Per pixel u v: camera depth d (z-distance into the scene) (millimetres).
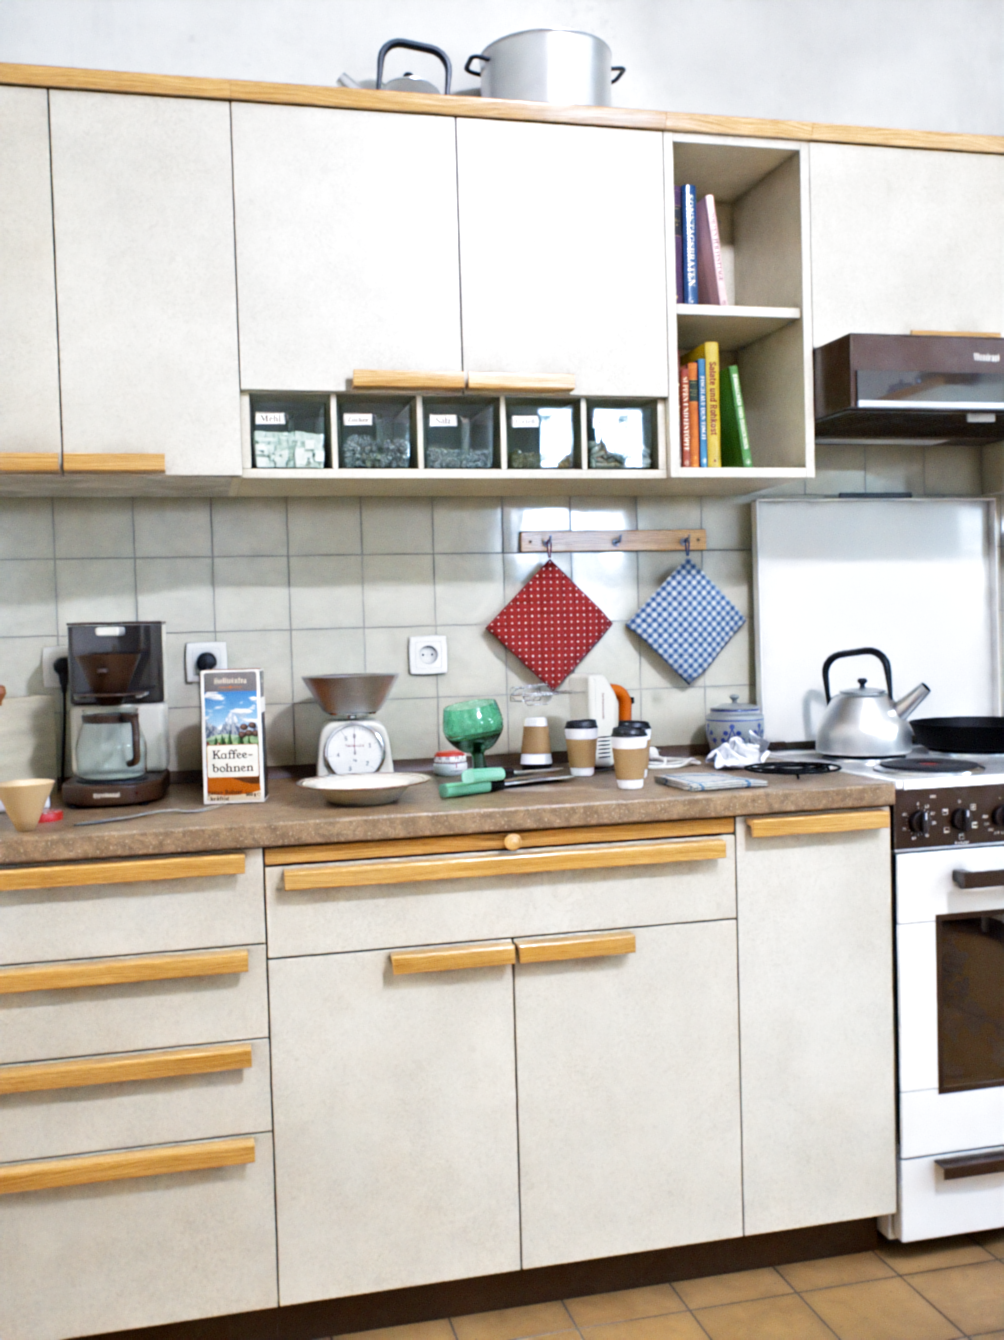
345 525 2581
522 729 2682
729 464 2566
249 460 2229
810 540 2789
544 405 2438
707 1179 2173
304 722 2573
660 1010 2143
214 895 1963
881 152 2480
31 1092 1907
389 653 2610
